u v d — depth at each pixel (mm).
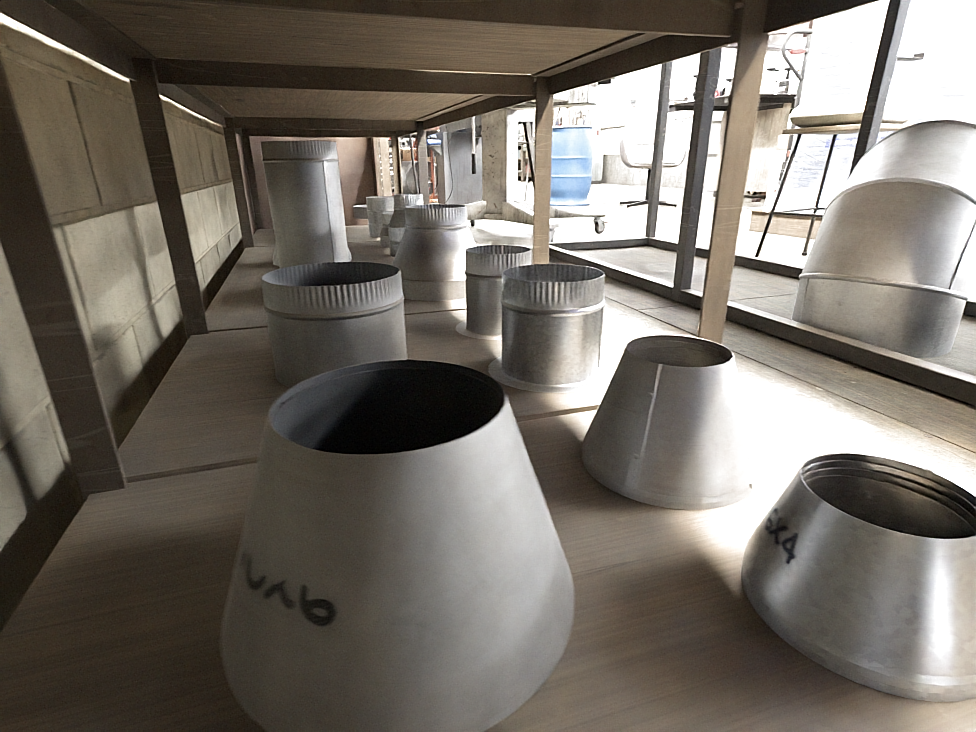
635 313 1642
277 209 1352
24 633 390
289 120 2088
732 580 428
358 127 2168
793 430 923
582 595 414
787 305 1708
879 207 1250
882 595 334
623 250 2808
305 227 1353
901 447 867
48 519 586
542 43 822
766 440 639
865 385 1102
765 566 393
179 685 348
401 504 297
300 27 717
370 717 301
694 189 1633
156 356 1029
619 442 539
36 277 478
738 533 481
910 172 1242
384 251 2055
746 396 1057
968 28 2333
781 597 375
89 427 530
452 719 309
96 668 362
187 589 425
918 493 403
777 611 378
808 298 1358
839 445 874
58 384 510
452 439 484
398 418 472
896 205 1230
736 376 530
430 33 752
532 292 759
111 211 896
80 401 520
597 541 472
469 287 1032
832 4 530
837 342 1237
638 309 1686
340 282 935
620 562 447
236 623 341
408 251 1319
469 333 1053
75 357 507
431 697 305
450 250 1306
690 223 1667
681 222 1693
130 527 499
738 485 520
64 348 502
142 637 384
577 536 478
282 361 797
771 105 5796
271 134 2675
